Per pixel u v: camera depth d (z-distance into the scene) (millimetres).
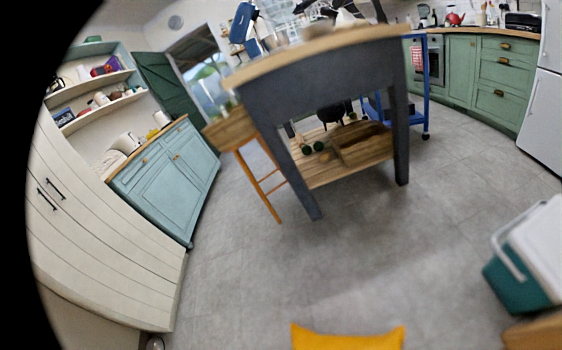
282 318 762
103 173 659
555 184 730
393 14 2011
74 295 295
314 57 518
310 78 569
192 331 783
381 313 675
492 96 1087
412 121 1269
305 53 481
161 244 964
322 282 845
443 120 1553
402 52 558
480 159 1078
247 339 715
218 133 685
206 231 1395
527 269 372
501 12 755
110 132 885
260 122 632
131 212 785
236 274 1005
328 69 561
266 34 1909
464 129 1368
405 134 848
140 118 1272
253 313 808
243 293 903
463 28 906
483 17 899
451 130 1404
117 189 704
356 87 633
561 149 640
